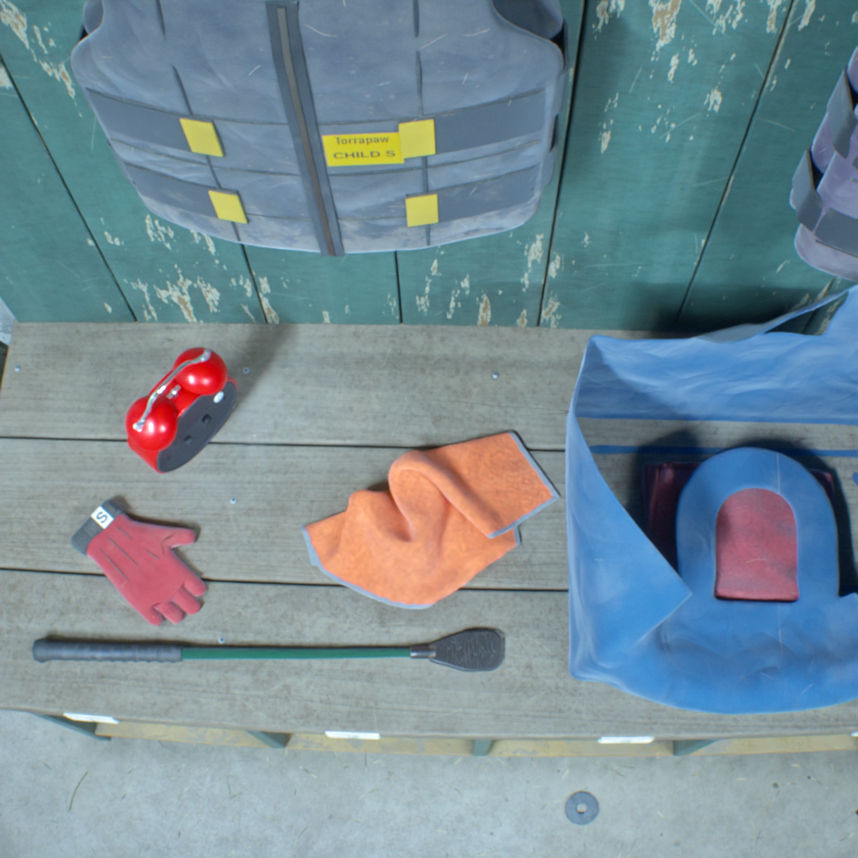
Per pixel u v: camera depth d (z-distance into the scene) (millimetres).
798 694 929
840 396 1038
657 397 1058
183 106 623
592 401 1071
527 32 593
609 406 1079
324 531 1065
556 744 1362
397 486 1061
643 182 892
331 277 1062
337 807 1413
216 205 730
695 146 841
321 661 1023
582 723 993
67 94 802
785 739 1350
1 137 852
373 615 1039
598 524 906
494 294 1083
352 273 1053
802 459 1085
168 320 1154
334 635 1033
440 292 1083
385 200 711
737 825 1383
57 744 1451
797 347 951
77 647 1013
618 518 891
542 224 962
